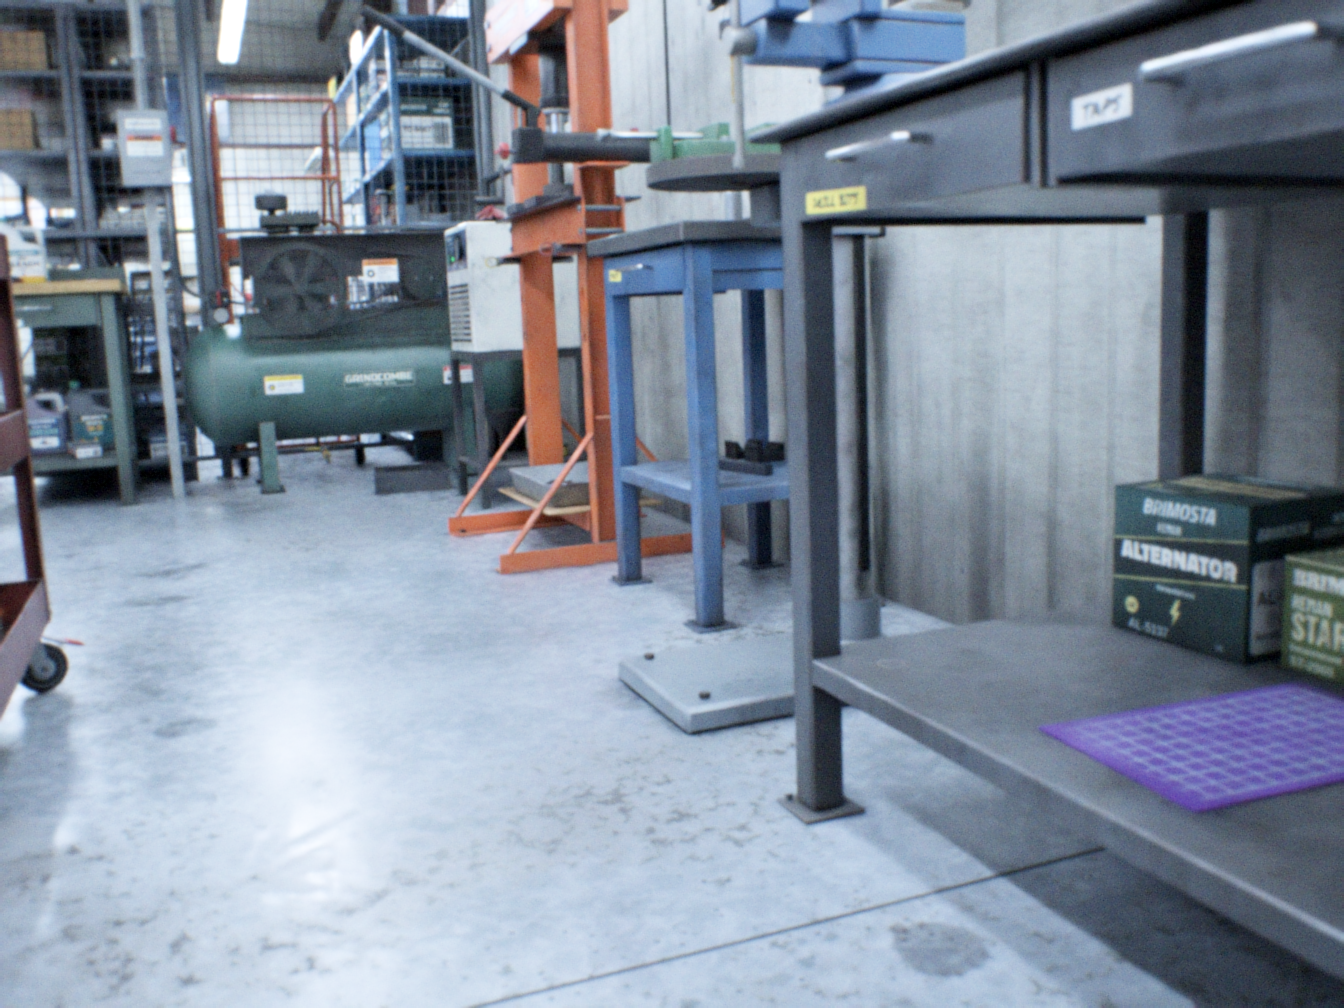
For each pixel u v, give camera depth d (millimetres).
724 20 1969
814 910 1356
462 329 4401
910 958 1246
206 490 5163
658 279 2613
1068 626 1676
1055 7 2071
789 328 1536
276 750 1941
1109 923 1295
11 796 1778
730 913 1358
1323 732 1222
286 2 10378
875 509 2791
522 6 3321
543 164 3760
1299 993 1143
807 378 1518
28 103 5636
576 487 3403
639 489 3479
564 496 3397
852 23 1325
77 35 5082
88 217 5219
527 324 3807
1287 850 974
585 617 2725
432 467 5081
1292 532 1465
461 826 1622
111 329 4692
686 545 3407
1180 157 914
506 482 5021
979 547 2425
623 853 1522
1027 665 1507
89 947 1327
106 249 6149
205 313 5415
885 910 1349
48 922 1387
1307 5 785
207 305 5398
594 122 3207
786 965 1244
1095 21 936
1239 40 794
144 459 5591
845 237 2081
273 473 4973
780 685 2032
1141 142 939
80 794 1779
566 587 3034
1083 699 1370
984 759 1231
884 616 2625
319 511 4443
